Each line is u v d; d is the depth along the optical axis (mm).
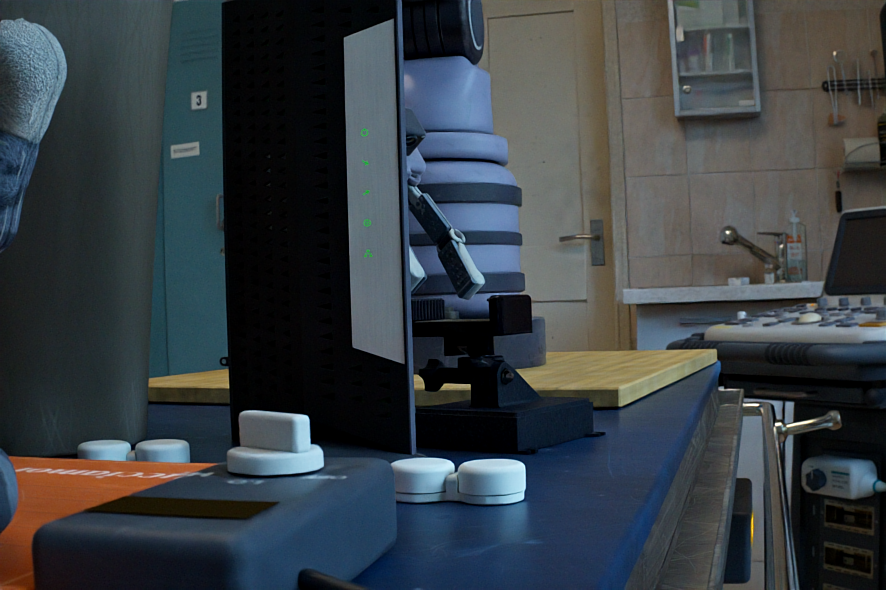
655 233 3412
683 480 660
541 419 597
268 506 274
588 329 3587
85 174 603
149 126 663
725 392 1295
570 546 359
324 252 513
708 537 609
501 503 437
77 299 603
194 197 3329
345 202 512
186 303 3334
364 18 511
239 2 550
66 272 596
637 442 603
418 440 619
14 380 582
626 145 3440
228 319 559
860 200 3232
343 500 309
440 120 1027
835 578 1896
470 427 597
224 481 318
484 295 1014
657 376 897
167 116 3359
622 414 746
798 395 1734
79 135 597
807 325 1782
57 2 579
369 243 510
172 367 3347
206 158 3318
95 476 430
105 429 622
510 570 330
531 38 3659
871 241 1995
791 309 2020
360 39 512
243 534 247
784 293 2741
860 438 1834
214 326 3306
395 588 313
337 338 512
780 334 1784
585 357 1149
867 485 1775
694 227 3378
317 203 514
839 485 1816
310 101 515
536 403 626
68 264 597
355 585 260
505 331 591
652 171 3416
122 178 631
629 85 3436
